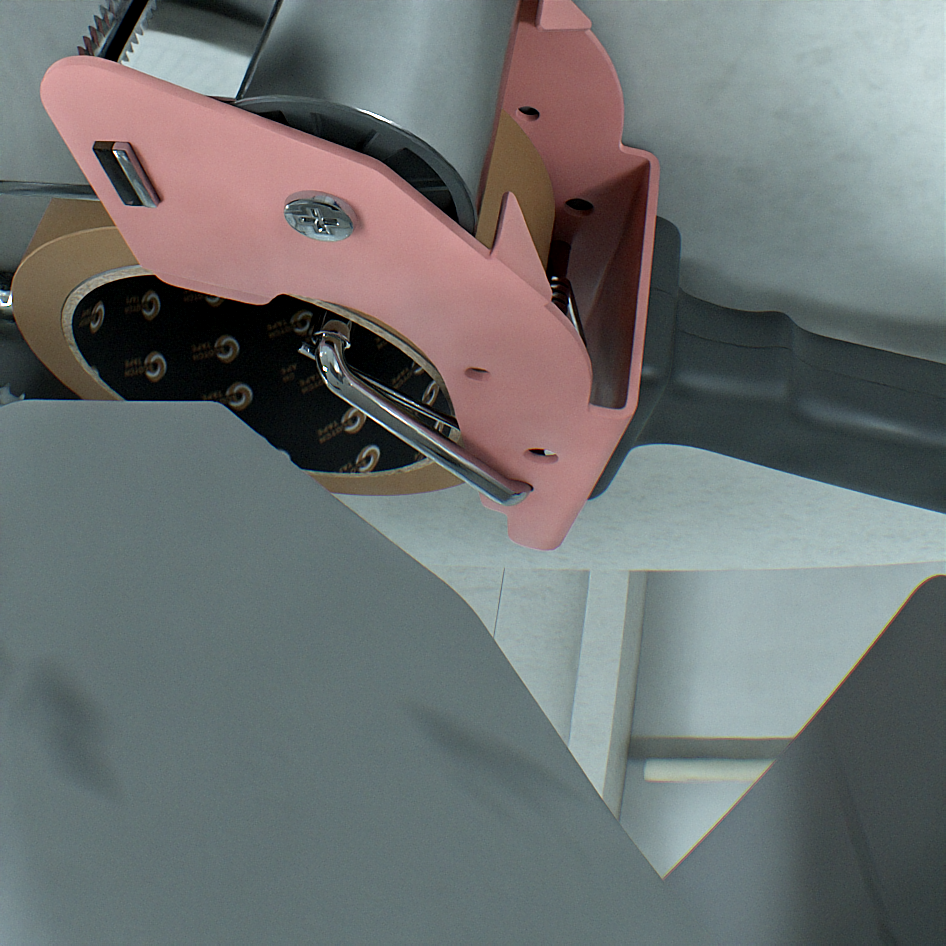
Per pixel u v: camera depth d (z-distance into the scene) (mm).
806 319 260
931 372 215
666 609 1668
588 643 1536
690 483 335
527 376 179
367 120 144
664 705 1558
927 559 354
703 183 231
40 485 55
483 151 157
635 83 214
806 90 206
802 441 214
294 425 248
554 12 192
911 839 76
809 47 198
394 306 172
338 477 240
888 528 338
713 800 1423
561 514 217
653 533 368
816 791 93
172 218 168
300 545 57
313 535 58
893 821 80
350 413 247
